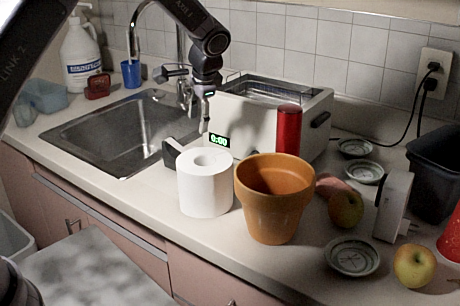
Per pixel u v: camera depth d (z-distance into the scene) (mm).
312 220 757
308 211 783
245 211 680
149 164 947
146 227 883
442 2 838
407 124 989
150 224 788
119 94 1394
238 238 715
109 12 1541
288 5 1072
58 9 396
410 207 765
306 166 698
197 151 802
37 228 1358
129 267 761
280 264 655
